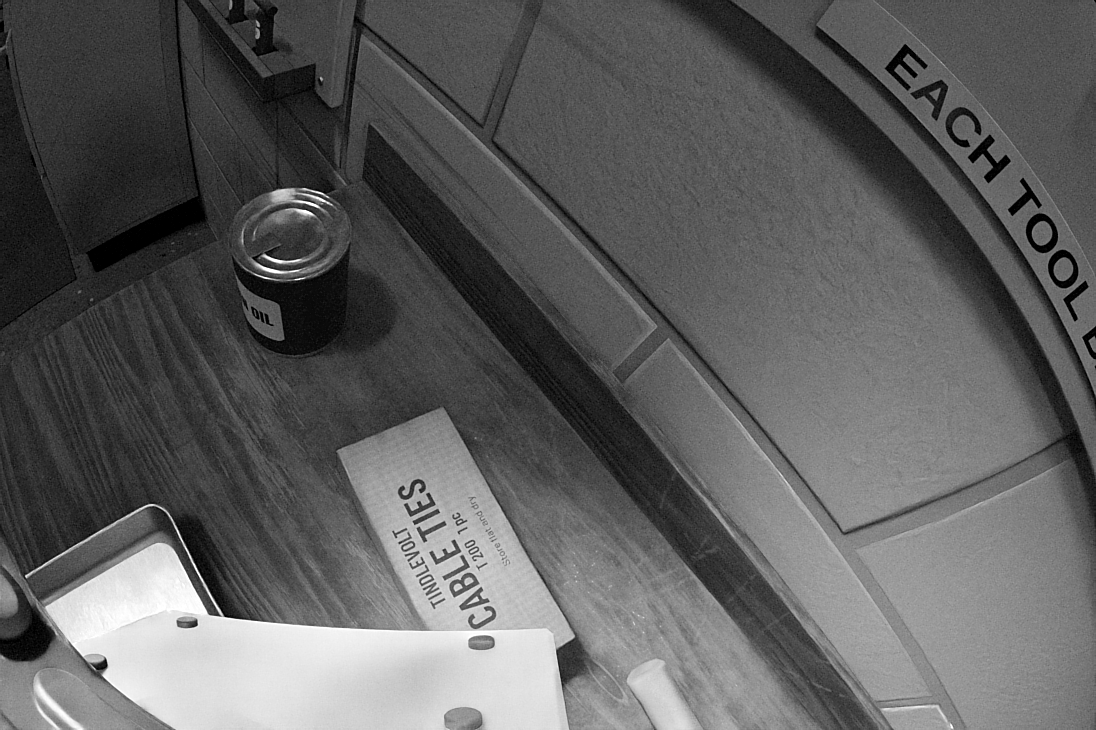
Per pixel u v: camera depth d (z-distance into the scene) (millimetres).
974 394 211
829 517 329
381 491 362
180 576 319
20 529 281
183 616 111
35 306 1141
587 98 306
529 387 484
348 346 447
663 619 422
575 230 380
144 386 371
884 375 252
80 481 320
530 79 329
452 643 112
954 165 164
